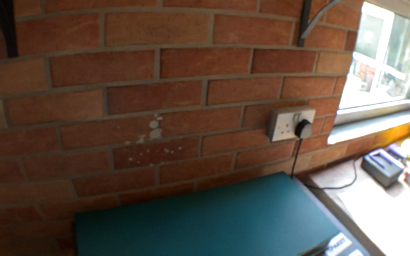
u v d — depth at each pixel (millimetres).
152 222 587
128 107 549
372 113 1182
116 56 488
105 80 501
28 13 375
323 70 730
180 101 595
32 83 437
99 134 550
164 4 476
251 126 720
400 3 903
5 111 435
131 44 489
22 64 411
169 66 542
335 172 972
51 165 533
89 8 423
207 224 600
